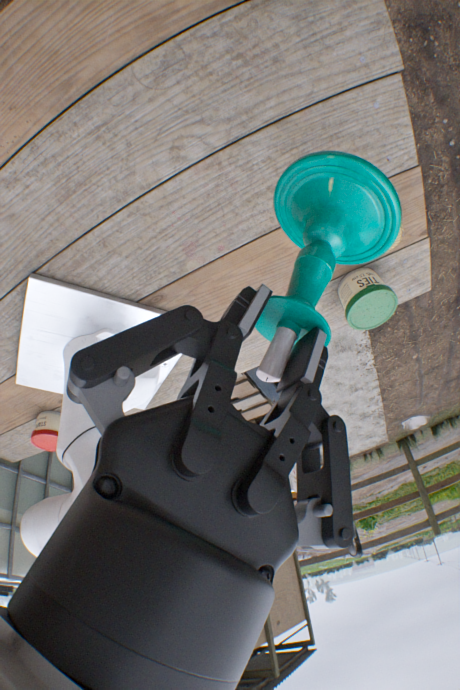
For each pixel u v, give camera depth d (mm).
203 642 63
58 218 459
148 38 298
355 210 219
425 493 3298
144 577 69
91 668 52
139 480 102
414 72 923
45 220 457
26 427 894
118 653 56
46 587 68
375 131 411
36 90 318
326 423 148
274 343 185
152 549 73
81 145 386
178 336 133
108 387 119
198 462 105
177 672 57
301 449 128
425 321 2066
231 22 294
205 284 597
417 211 521
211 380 125
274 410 162
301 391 149
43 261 510
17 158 378
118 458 102
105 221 479
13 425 879
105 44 295
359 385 2556
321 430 149
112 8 262
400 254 593
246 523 110
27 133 356
